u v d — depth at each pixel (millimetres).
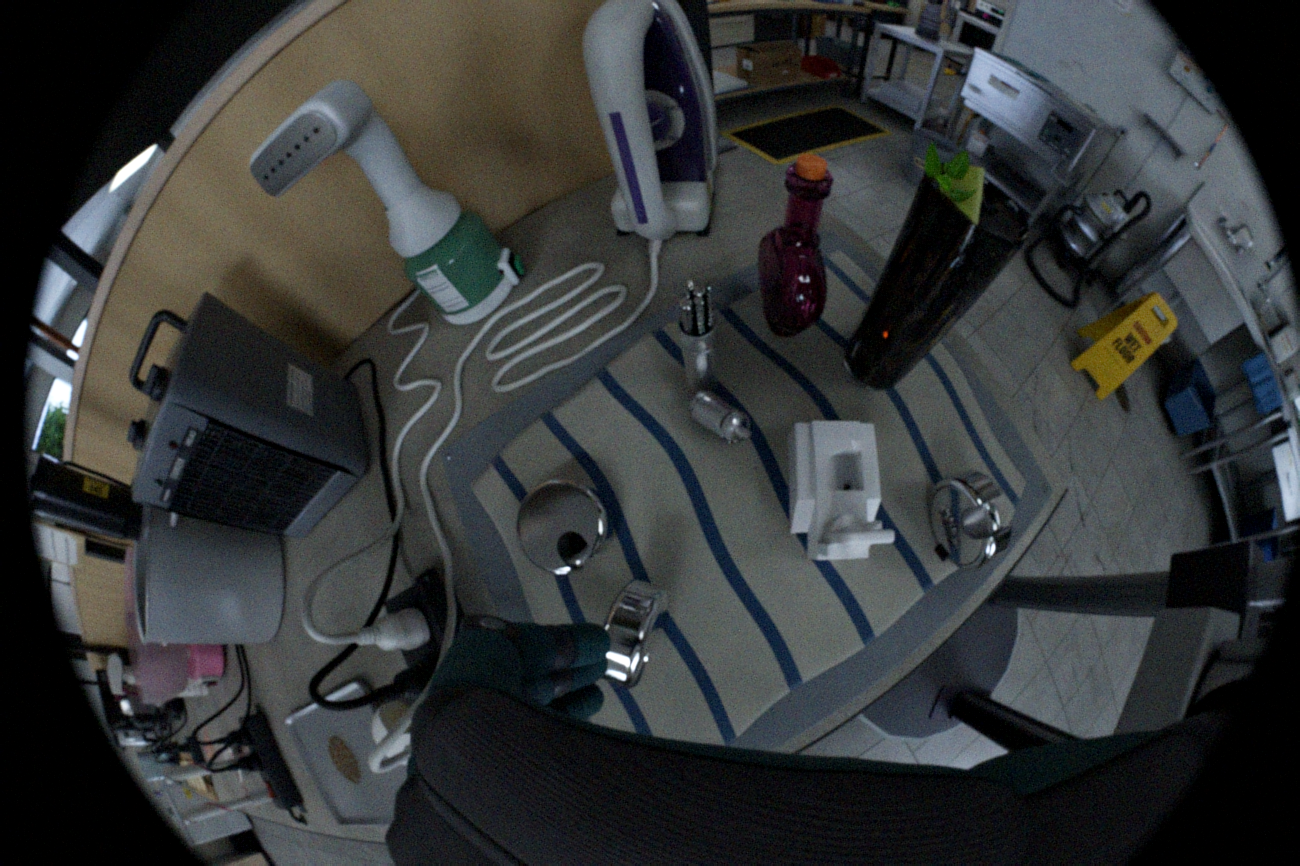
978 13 1602
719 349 295
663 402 285
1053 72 672
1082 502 884
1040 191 1271
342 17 96
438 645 209
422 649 208
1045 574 840
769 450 261
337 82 100
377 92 183
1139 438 873
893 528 229
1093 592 347
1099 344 898
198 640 137
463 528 279
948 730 572
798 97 2058
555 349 328
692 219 328
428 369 346
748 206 366
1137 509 776
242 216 169
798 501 222
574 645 78
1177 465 736
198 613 142
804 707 195
